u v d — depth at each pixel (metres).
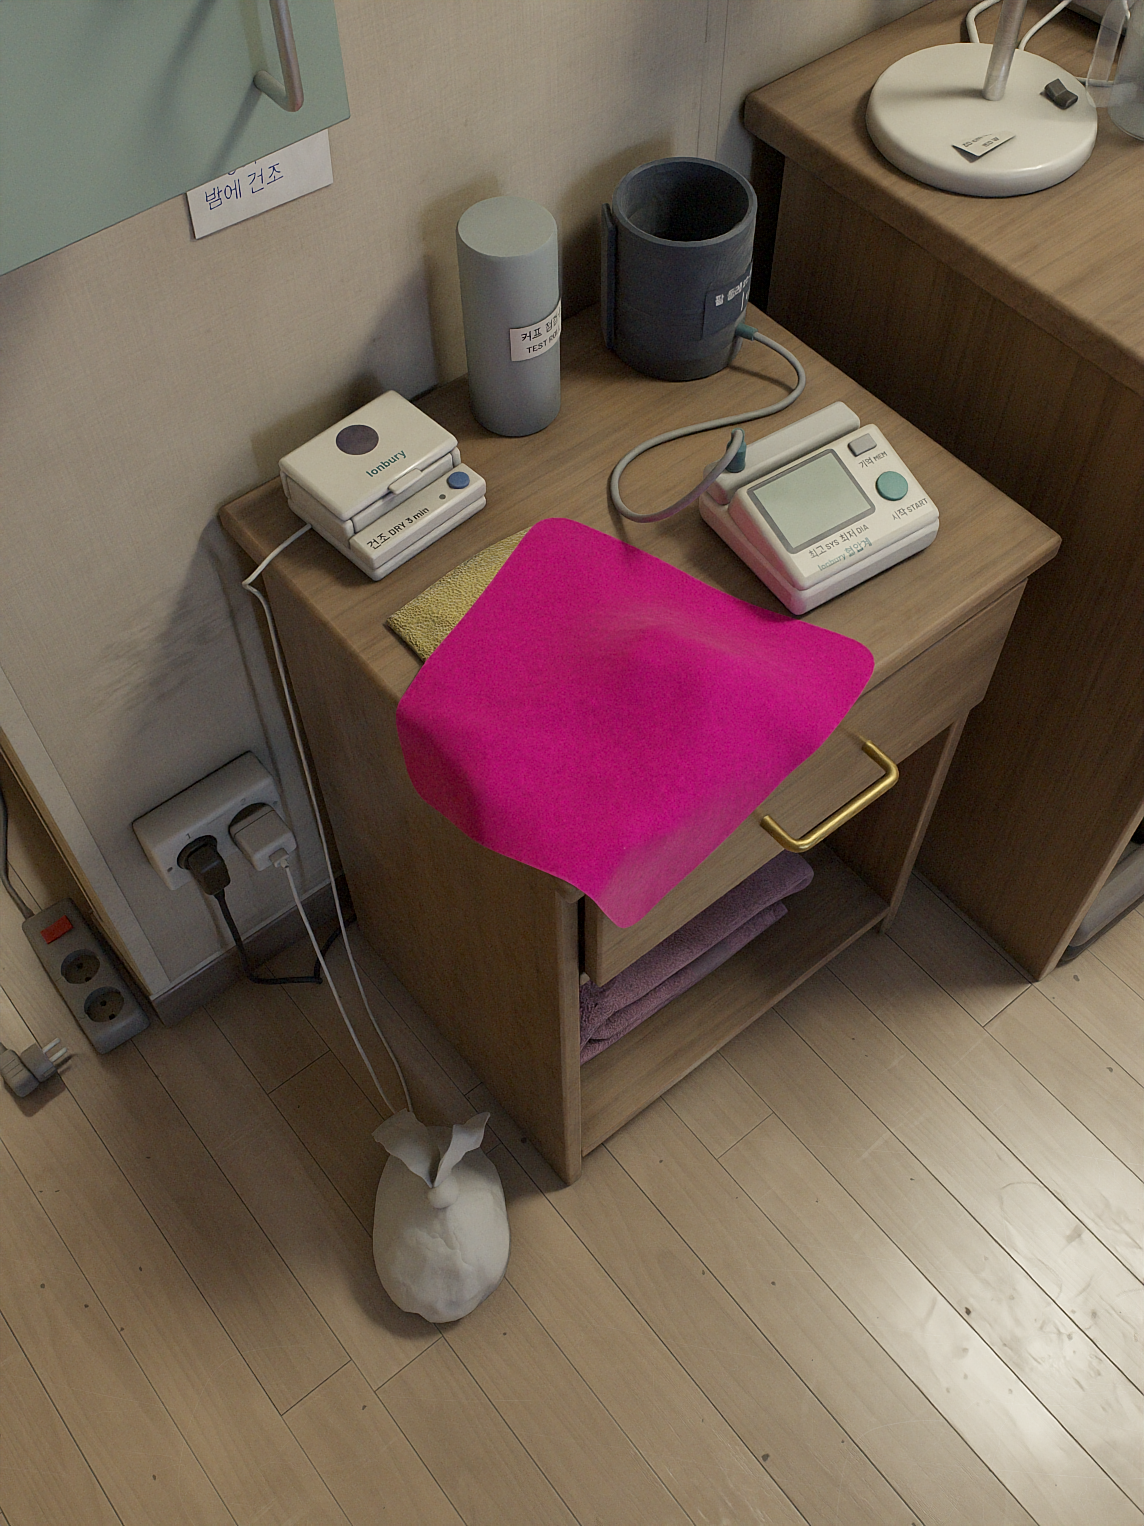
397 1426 1.307
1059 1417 1.308
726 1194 1.419
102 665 1.113
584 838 0.912
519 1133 1.453
